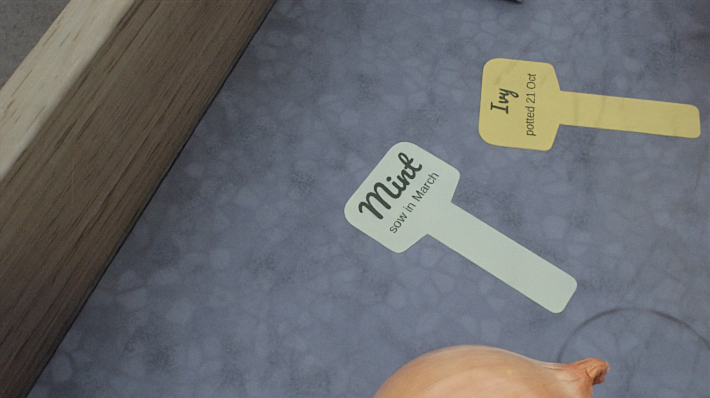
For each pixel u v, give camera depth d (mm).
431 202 330
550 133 345
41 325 288
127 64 279
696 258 318
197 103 344
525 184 334
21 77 251
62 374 297
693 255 319
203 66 336
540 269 316
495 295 311
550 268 316
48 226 269
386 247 321
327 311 308
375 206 329
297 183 335
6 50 494
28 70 252
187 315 308
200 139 345
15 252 256
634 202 330
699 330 304
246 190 333
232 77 361
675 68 362
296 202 331
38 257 270
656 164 338
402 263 318
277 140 345
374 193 332
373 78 360
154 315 308
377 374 297
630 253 319
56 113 250
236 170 338
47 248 273
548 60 364
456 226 325
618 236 323
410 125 348
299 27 374
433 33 372
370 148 343
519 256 318
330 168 338
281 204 330
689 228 324
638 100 353
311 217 327
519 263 317
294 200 331
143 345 302
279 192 333
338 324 306
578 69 362
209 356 300
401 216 327
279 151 342
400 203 330
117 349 302
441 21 375
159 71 302
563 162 339
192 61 325
